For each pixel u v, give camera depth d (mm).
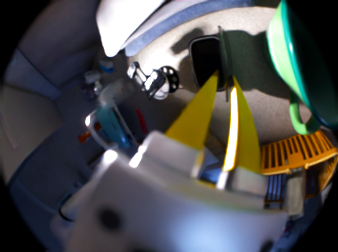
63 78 301
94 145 803
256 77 90
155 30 98
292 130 74
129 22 69
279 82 66
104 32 95
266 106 100
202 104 54
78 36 128
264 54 56
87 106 701
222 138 201
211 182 2236
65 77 311
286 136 87
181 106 226
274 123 100
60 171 503
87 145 745
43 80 155
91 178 777
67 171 567
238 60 95
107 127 346
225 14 55
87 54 278
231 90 78
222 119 175
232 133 53
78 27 91
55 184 426
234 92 71
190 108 52
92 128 317
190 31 105
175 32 119
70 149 607
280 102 78
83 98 655
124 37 91
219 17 64
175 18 73
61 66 198
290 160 55
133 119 470
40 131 163
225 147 205
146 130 431
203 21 81
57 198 398
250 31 53
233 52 92
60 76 257
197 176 197
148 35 110
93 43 226
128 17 64
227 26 69
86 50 241
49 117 287
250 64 86
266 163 138
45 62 92
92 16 87
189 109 51
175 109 245
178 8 52
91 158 783
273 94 82
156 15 69
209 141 210
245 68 95
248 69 93
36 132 133
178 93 208
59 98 469
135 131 562
